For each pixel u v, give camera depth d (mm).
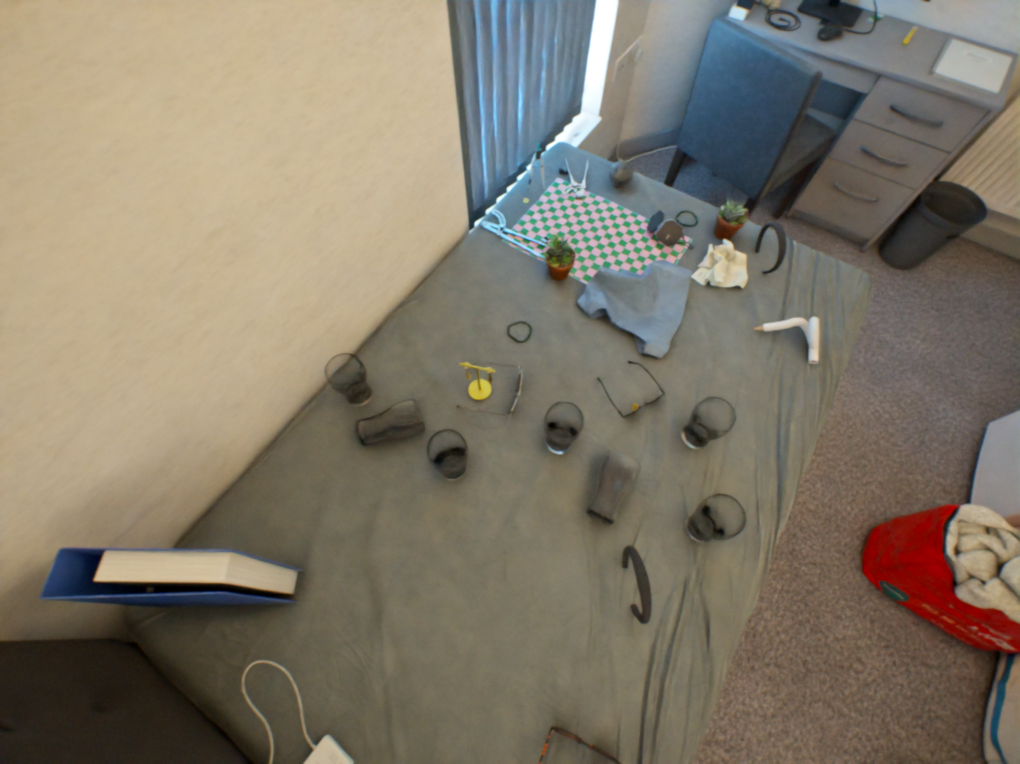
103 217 706
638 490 1180
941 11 1891
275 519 1144
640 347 1361
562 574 1091
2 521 801
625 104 2394
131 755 775
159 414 961
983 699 1526
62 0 561
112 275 756
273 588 969
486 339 1375
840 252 2372
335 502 1161
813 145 2003
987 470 1767
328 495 1167
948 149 1878
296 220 1011
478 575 1091
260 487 1179
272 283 1040
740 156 1909
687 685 994
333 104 946
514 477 1194
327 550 1113
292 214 994
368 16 915
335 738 950
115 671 940
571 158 1727
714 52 1715
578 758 940
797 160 1969
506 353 1357
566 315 1414
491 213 1615
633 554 1002
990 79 1749
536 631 1039
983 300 2242
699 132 1993
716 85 1794
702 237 1559
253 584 893
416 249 1450
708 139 1979
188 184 786
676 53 2274
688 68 2368
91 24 592
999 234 2323
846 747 1468
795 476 1211
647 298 1391
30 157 605
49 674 814
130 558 814
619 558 1107
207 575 803
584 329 1393
